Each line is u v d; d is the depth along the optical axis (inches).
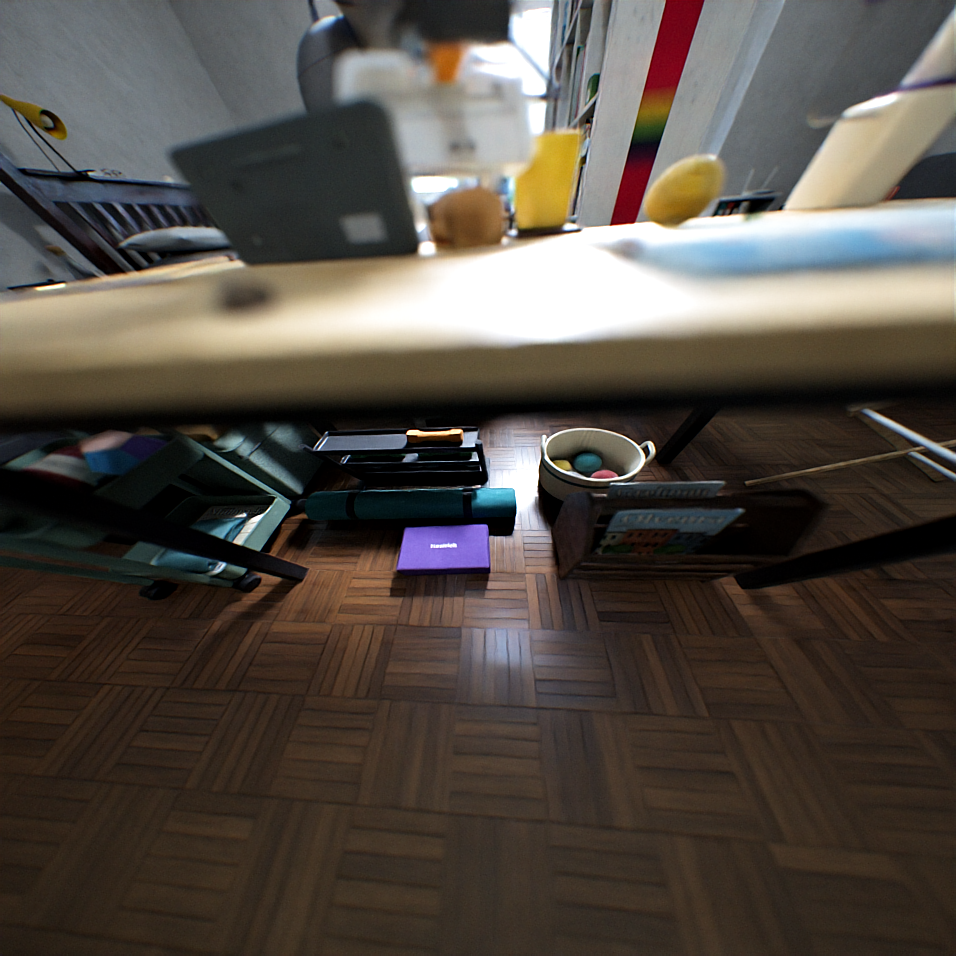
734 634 22.38
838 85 83.58
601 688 20.47
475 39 7.91
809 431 40.20
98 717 21.34
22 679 23.65
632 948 13.25
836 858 14.63
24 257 53.63
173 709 21.37
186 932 14.39
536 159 12.86
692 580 25.77
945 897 13.63
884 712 18.51
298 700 21.23
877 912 13.48
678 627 23.02
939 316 3.19
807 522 16.42
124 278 14.09
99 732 20.66
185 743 19.86
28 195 50.11
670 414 6.43
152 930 14.50
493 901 14.42
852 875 14.24
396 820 16.61
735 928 13.44
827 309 3.22
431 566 25.90
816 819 15.58
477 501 29.90
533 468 38.57
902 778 16.42
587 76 40.90
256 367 4.10
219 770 18.72
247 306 5.12
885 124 12.33
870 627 22.07
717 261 4.74
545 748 18.39
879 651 20.91
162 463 20.46
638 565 20.68
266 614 26.25
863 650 21.02
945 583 24.05
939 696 18.89
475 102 10.62
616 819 16.07
